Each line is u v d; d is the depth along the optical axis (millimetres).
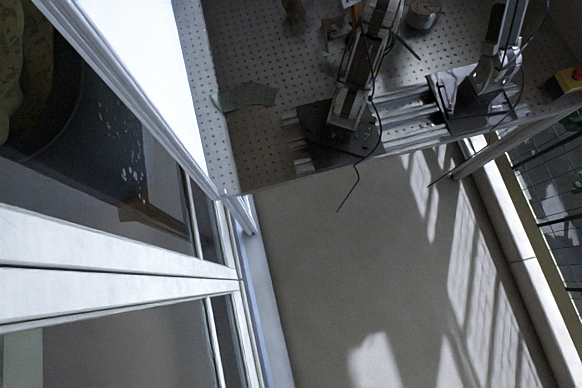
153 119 459
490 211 1615
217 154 909
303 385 1451
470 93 849
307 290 1557
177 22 1027
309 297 1549
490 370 1458
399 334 1502
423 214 1647
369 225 1635
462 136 919
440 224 1633
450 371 1459
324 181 1697
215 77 973
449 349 1483
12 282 264
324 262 1591
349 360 1476
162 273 598
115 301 413
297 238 1622
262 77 971
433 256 1592
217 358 862
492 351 1479
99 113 524
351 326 1513
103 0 407
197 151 815
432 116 933
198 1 1048
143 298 494
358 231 1628
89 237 388
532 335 1494
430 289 1552
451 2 1037
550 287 1389
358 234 1624
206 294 885
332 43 900
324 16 1027
